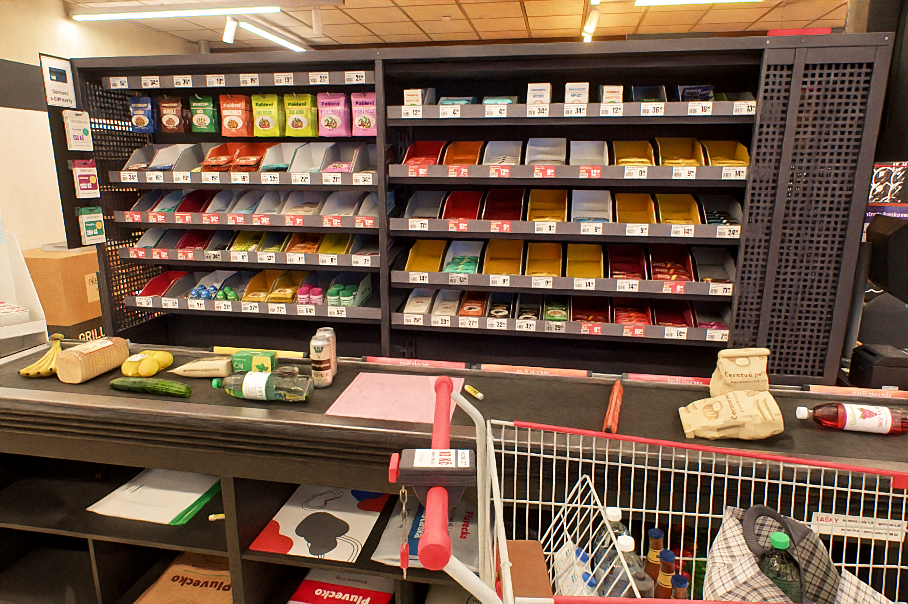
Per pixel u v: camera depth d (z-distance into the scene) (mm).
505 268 2237
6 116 5001
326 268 2227
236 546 1718
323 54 1952
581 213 2199
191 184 2245
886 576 1568
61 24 5500
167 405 1709
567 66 1898
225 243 2447
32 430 1730
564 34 6801
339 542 1784
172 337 2717
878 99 1696
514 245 2299
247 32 6785
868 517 1357
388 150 2230
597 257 2261
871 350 1911
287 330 2596
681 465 1410
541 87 1936
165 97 2269
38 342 2549
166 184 2264
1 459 2058
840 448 1510
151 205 2464
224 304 2319
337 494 2045
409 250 2436
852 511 1347
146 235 2446
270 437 1593
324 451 1566
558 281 2064
